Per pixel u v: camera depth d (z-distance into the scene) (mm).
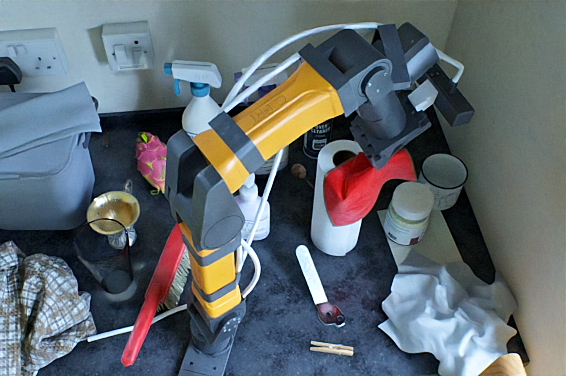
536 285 979
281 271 1118
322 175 982
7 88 1233
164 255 1066
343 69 701
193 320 984
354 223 1070
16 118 1051
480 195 1169
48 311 975
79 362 1009
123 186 1117
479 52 1117
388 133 831
